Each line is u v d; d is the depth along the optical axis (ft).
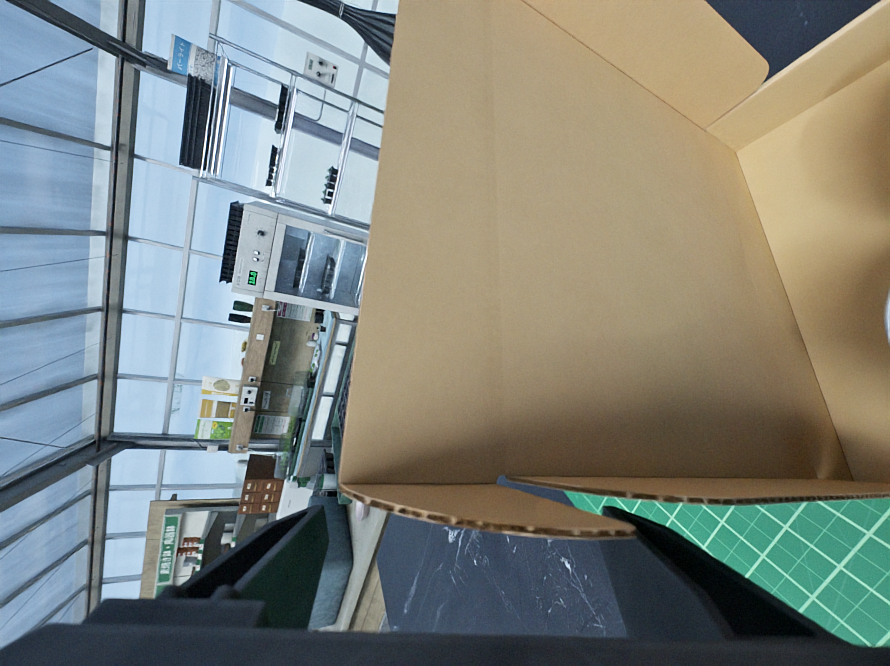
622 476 0.381
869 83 0.720
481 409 0.326
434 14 0.488
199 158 7.119
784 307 0.743
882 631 0.588
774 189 0.830
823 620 0.647
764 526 0.743
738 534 0.779
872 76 0.718
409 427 0.289
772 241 0.814
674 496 0.217
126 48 6.843
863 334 0.661
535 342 0.383
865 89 0.723
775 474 0.521
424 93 0.427
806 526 0.688
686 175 0.719
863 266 0.678
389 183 0.359
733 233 0.738
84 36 6.539
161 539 10.864
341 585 3.614
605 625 1.018
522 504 0.223
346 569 3.567
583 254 0.473
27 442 7.802
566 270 0.446
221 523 11.511
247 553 0.287
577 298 0.439
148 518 10.876
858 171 0.709
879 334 0.643
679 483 0.318
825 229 0.737
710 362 0.536
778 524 0.724
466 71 0.481
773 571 0.718
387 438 0.278
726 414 0.511
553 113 0.553
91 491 10.150
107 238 8.235
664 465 0.416
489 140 0.457
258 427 10.959
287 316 10.056
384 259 0.328
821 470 0.591
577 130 0.571
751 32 0.950
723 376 0.540
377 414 0.281
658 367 0.471
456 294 0.354
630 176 0.605
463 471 0.299
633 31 0.664
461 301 0.354
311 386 9.115
